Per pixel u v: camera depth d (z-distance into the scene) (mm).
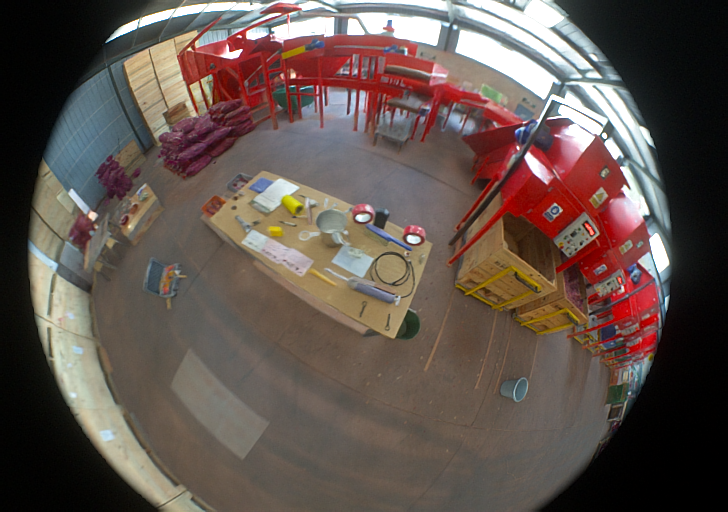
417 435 1036
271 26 4691
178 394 963
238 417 1022
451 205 2454
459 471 678
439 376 1346
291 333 1523
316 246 956
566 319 948
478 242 1536
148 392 800
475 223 1797
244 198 1121
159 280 1491
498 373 1288
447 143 3635
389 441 1019
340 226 967
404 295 845
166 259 1763
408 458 892
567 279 1038
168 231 1999
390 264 924
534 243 1425
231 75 2565
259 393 1198
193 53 1639
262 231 988
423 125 4100
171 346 1234
